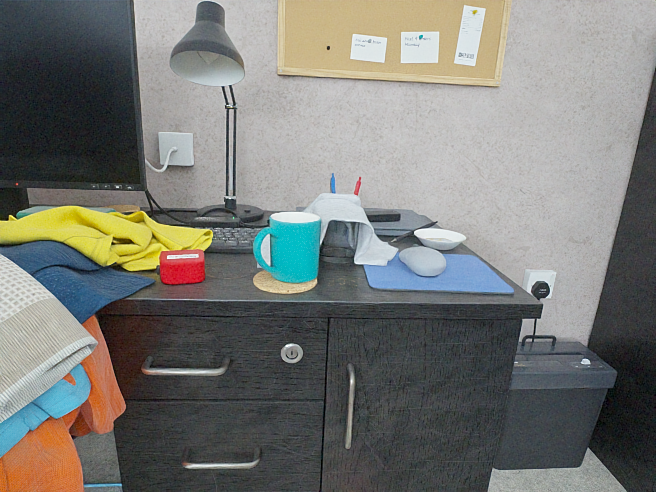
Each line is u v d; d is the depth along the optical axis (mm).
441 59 1091
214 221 902
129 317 589
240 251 782
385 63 1085
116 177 853
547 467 1249
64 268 544
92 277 608
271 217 631
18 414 397
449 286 653
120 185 857
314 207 784
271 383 634
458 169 1191
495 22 1072
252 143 1135
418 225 974
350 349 625
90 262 615
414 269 689
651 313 1118
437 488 716
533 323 1354
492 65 1103
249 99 1102
